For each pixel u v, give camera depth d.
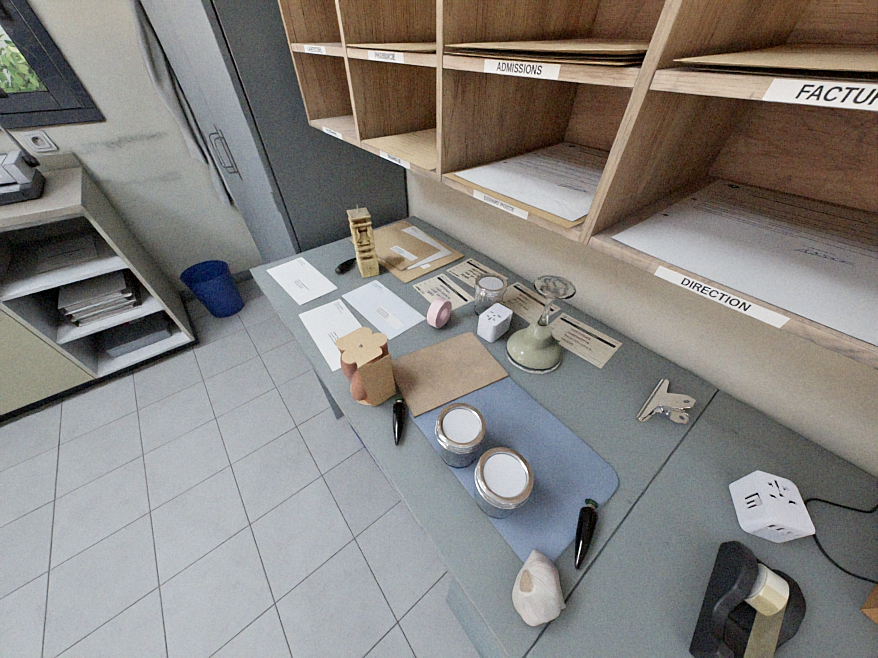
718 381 0.601
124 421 1.525
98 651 0.966
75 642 0.981
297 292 0.810
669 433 0.528
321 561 1.122
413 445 0.514
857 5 0.329
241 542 1.164
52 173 1.477
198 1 0.619
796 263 0.294
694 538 0.420
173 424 1.513
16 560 1.131
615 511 0.443
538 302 0.781
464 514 0.441
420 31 0.579
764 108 0.405
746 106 0.413
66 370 1.513
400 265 0.886
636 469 0.485
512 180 0.449
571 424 0.541
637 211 0.382
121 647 0.971
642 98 0.250
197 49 0.800
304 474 1.340
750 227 0.347
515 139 0.534
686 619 0.363
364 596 1.053
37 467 1.368
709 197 0.408
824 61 0.186
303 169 0.879
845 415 0.482
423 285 0.834
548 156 0.532
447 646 0.968
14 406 1.469
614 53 0.254
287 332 1.969
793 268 0.288
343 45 0.524
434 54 0.390
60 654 0.963
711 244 0.320
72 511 1.243
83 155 1.554
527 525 0.428
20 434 1.480
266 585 1.075
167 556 1.135
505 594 0.379
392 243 0.978
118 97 1.521
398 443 0.506
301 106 0.795
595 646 0.347
